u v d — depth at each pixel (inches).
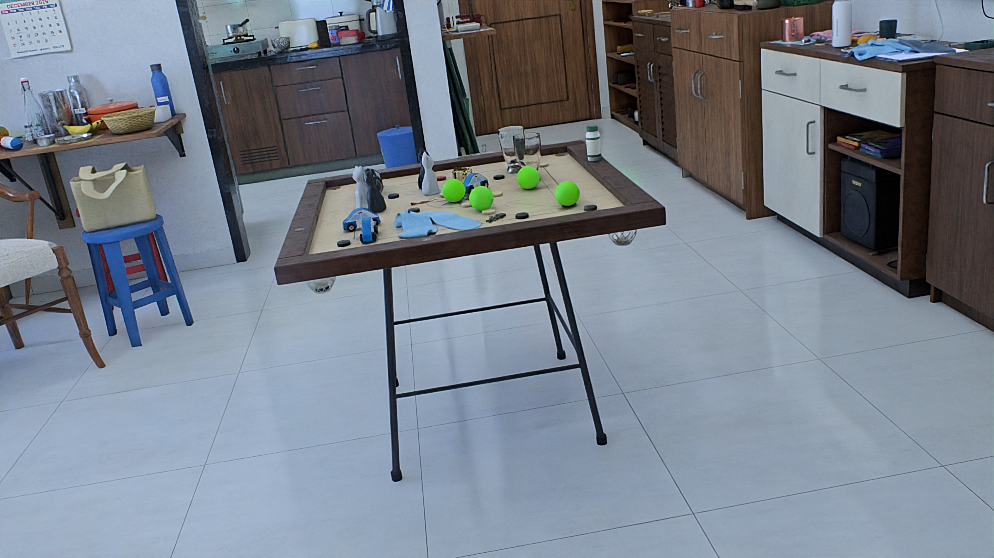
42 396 115.85
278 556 76.44
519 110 259.26
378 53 226.34
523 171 87.49
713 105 156.90
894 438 82.13
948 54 99.37
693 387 96.52
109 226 126.98
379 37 226.59
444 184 86.53
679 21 168.02
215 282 154.40
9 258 112.52
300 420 100.44
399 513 80.47
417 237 77.03
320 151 232.62
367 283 143.77
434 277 142.53
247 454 94.37
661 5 218.68
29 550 81.80
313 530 79.53
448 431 93.87
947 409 85.76
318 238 80.70
